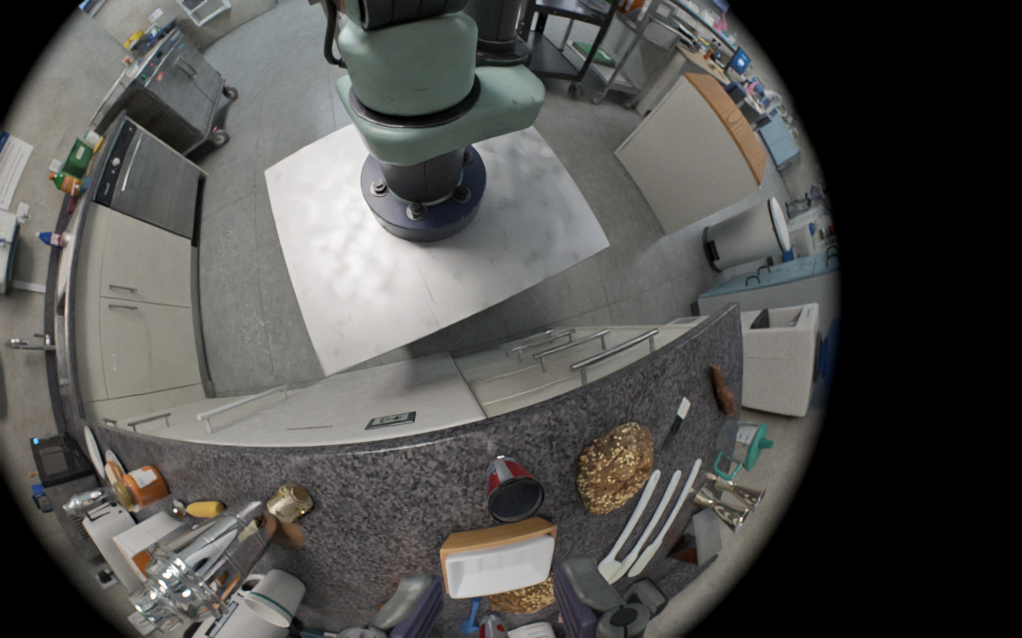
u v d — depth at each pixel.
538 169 0.328
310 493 0.228
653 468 0.176
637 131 0.820
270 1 1.756
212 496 0.242
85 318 0.489
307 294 0.349
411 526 0.211
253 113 1.458
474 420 0.269
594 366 0.372
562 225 0.315
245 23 1.963
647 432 0.176
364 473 0.225
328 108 1.350
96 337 0.535
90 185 0.471
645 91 0.893
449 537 0.193
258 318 1.235
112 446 0.290
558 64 0.998
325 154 0.374
